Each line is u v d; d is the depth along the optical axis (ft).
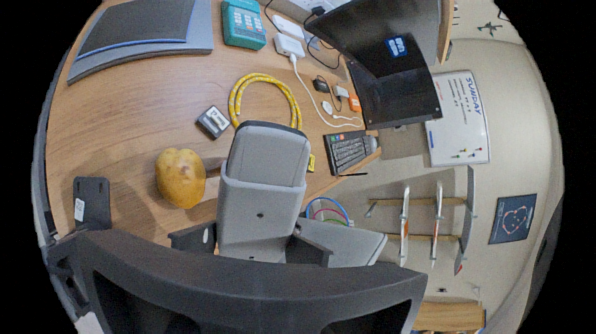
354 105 2.270
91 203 0.305
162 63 0.559
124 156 0.477
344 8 0.617
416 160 2.944
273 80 1.136
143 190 0.556
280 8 1.209
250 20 0.841
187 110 0.725
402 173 3.241
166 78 0.601
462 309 2.047
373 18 0.694
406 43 0.981
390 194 3.565
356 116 2.417
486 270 1.799
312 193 1.470
